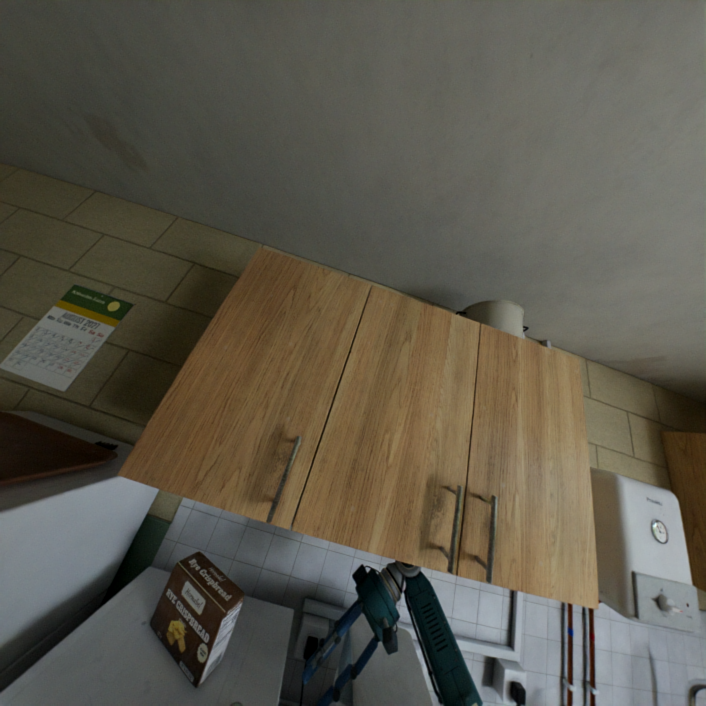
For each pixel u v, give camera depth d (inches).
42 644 14.70
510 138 16.61
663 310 26.32
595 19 10.66
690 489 32.74
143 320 30.99
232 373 18.53
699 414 41.70
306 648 19.91
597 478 25.56
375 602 15.61
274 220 32.69
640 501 23.11
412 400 20.19
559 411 22.25
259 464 16.56
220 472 15.99
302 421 18.10
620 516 22.63
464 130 17.04
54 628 15.39
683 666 25.92
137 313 31.19
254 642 16.91
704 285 21.77
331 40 14.46
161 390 28.29
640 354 35.47
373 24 13.29
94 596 18.54
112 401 26.94
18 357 26.62
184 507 24.27
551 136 15.73
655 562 21.09
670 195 16.37
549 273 26.98
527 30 11.77
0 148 33.11
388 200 24.63
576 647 25.16
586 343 37.45
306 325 21.11
